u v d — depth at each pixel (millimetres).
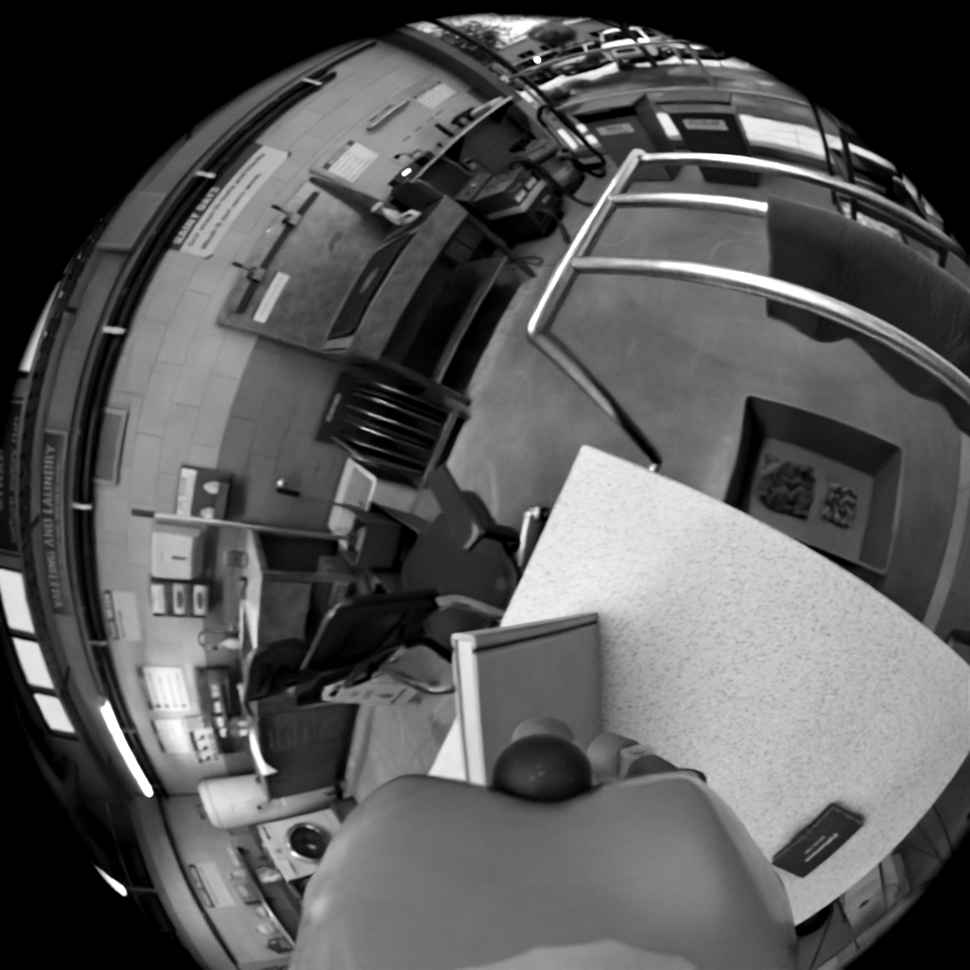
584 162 1531
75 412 459
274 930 836
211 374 1148
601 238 1429
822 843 172
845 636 238
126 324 529
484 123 1087
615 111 647
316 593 2034
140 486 1028
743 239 946
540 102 927
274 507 1815
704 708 325
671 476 1206
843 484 803
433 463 1839
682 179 1080
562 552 453
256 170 527
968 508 406
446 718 1786
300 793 2157
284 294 1212
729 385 1070
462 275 1726
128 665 1118
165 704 1412
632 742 114
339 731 2264
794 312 212
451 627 1140
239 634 1873
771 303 227
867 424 727
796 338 879
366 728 2317
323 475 1995
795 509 896
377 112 636
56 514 488
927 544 563
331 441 1913
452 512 907
